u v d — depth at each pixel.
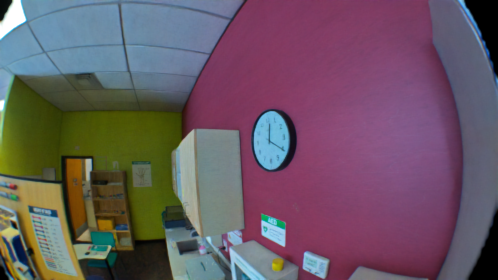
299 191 0.633
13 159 0.656
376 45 0.309
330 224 0.480
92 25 0.804
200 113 2.113
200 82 2.190
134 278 1.654
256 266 0.634
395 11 0.205
